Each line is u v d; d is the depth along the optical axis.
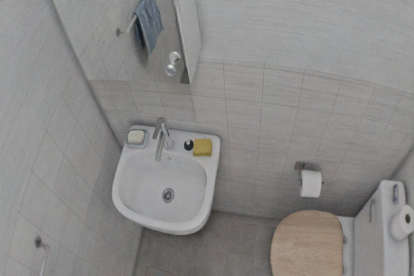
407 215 0.800
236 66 0.873
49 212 0.872
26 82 0.709
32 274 0.733
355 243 1.204
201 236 1.811
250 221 1.821
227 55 0.847
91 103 1.155
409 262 0.784
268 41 0.767
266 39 0.763
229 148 1.249
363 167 1.115
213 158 1.128
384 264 0.810
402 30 0.564
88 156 1.161
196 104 1.066
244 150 1.233
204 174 1.150
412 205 0.853
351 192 1.313
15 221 0.667
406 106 0.760
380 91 0.763
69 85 0.972
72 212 1.037
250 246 1.734
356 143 1.002
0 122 0.594
